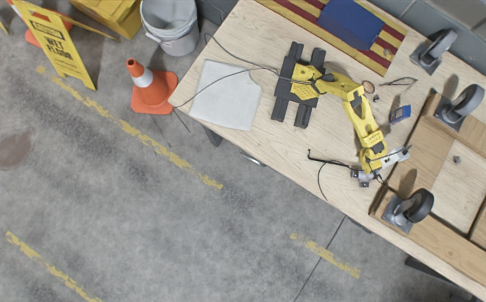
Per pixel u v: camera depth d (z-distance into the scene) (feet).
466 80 3.498
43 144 6.234
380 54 3.512
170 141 6.299
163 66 6.524
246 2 3.571
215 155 6.277
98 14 5.897
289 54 3.346
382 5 3.585
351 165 3.321
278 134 3.352
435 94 3.280
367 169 2.870
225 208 6.133
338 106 3.411
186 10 6.262
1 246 5.914
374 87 3.361
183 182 6.187
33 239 5.951
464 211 3.273
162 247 5.997
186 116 6.379
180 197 6.144
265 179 6.230
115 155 6.234
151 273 5.920
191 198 6.146
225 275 5.947
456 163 3.293
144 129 6.323
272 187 6.210
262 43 3.499
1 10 6.659
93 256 5.937
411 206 2.805
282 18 3.550
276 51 3.488
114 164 6.208
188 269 5.948
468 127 3.220
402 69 3.495
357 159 3.332
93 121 6.325
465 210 3.275
